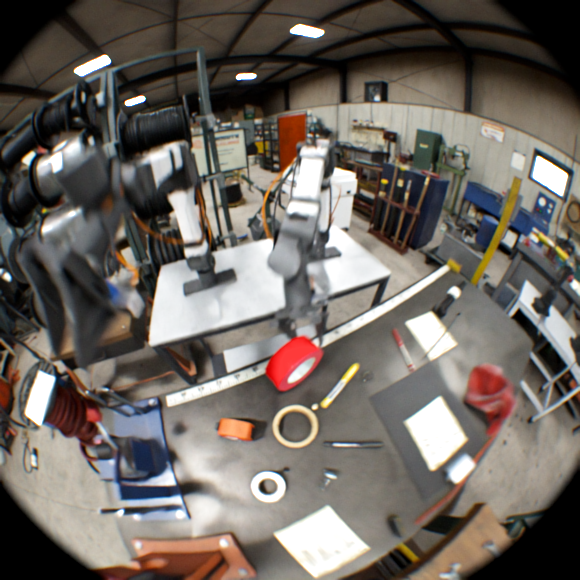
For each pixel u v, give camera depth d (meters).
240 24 1.890
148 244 1.160
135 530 0.124
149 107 5.784
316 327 0.385
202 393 0.439
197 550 0.126
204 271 0.645
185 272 0.760
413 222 2.167
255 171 6.594
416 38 1.784
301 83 6.883
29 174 0.484
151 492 0.188
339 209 2.523
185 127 0.983
